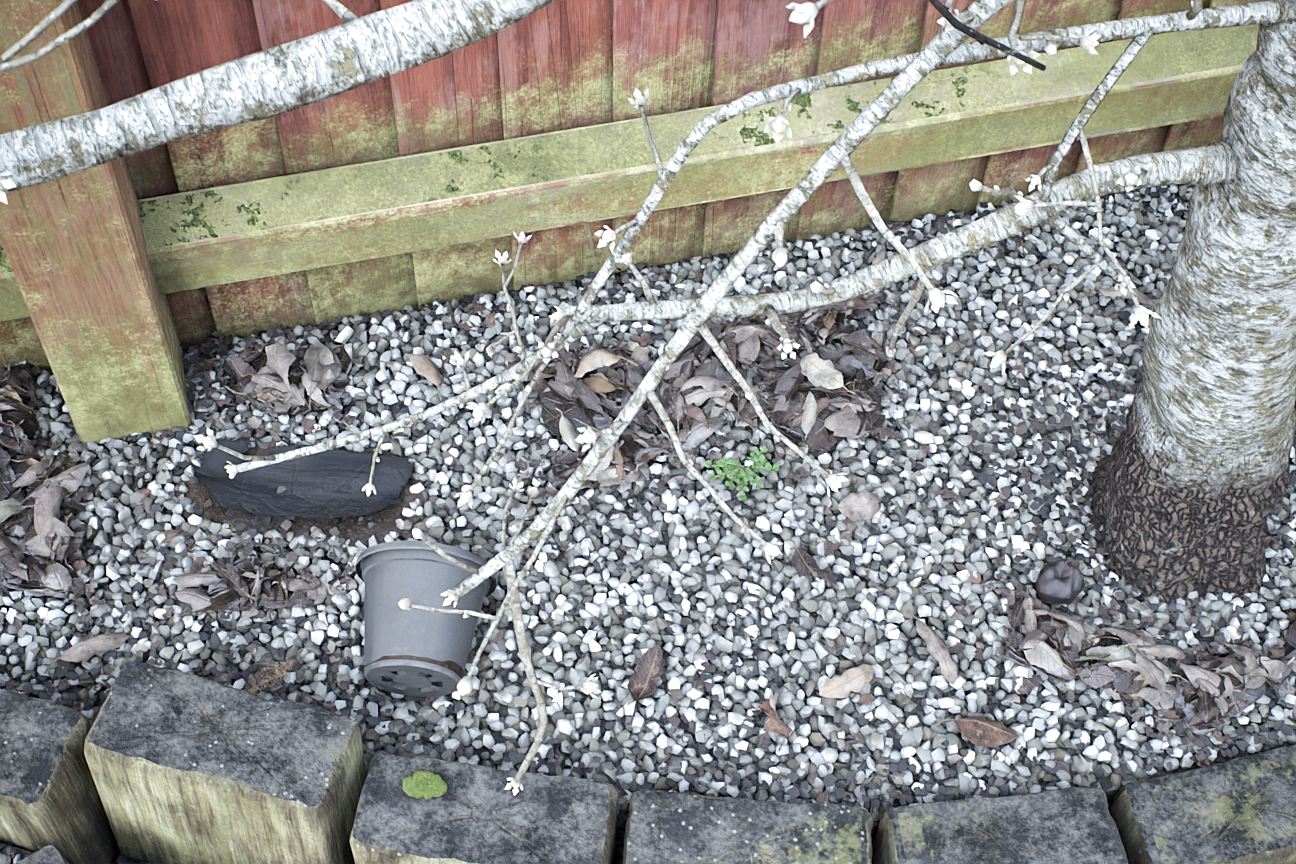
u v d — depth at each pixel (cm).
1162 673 154.2
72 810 144.9
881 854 148.2
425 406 172.2
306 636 157.6
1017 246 185.1
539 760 151.0
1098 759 152.5
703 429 169.2
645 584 160.9
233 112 86.2
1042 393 174.0
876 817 149.2
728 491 167.2
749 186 170.7
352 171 162.2
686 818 143.1
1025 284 182.0
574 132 165.4
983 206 187.6
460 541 163.7
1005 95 171.4
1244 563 159.1
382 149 163.4
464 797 141.6
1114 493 160.1
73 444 168.4
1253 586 161.2
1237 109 121.3
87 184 143.4
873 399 172.1
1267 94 118.4
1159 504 153.4
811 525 165.0
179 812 143.6
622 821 149.6
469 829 140.1
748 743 153.3
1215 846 146.4
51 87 134.9
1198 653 157.1
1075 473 169.0
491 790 142.1
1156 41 174.1
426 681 150.5
